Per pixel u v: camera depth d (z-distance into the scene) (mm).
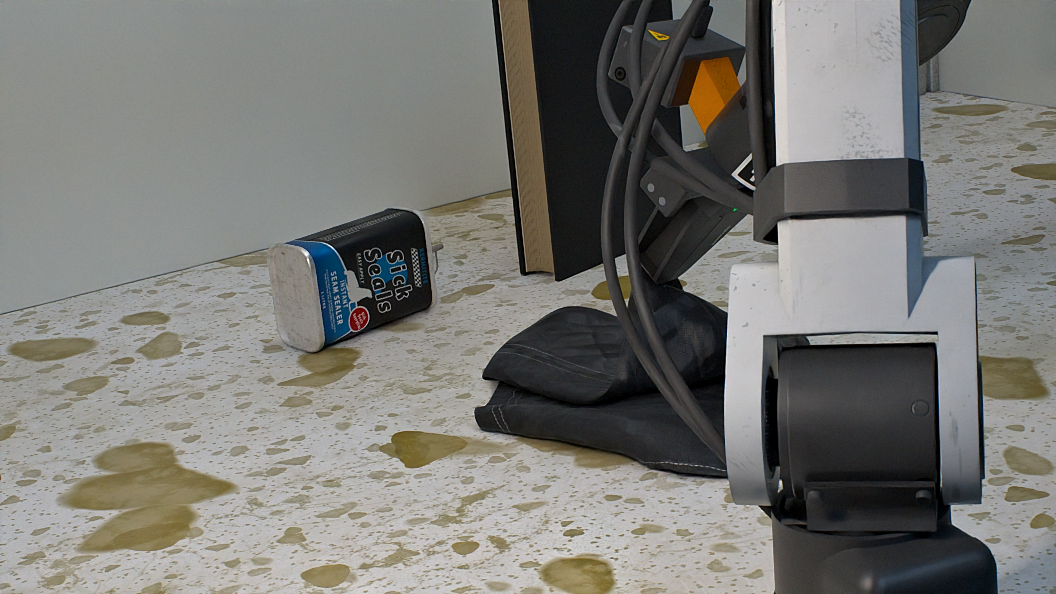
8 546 1027
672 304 1134
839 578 691
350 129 1594
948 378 683
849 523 700
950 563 686
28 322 1435
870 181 698
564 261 1403
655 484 1022
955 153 1658
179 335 1366
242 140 1543
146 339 1364
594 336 1199
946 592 685
